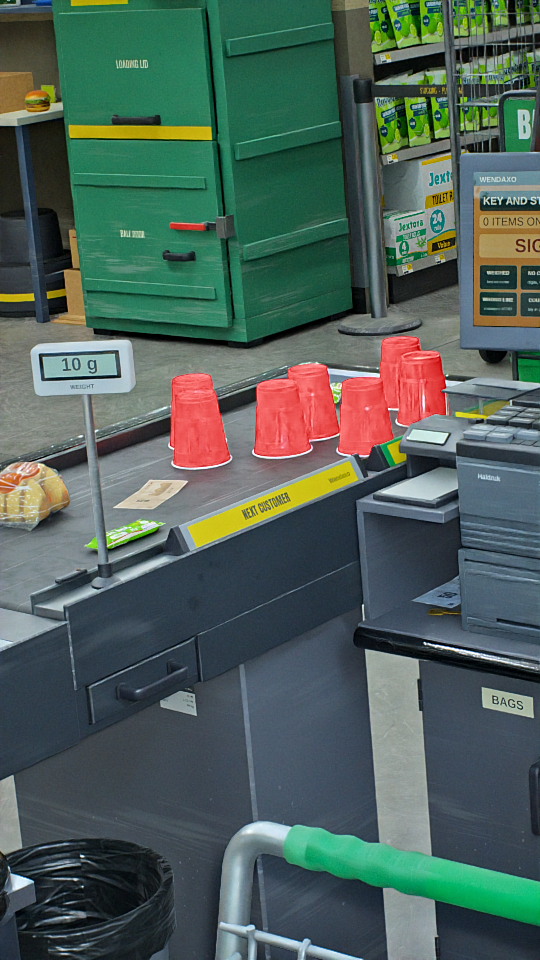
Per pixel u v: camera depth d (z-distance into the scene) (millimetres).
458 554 3032
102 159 8454
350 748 3246
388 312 8597
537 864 3087
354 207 8644
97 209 8541
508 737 3061
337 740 3219
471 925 3198
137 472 3341
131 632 2775
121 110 8330
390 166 9050
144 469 3355
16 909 1995
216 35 7968
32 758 2663
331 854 1637
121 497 3211
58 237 9377
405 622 3117
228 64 8007
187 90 8088
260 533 2950
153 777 3210
